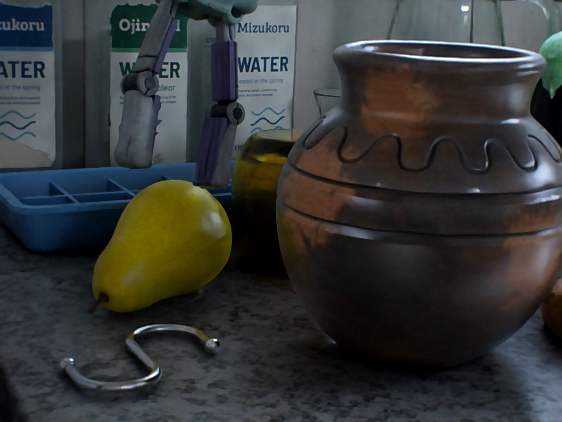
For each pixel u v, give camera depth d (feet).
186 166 2.738
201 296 2.058
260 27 2.918
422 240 1.545
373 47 1.817
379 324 1.627
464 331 1.624
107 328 1.865
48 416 1.509
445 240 1.544
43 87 2.705
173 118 2.835
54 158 2.763
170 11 1.729
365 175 1.573
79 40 3.066
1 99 2.682
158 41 1.701
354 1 3.385
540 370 1.754
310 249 1.641
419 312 1.593
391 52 1.840
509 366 1.765
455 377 1.709
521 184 1.571
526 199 1.573
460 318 1.602
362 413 1.560
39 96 2.707
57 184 2.593
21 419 1.519
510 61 1.590
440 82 1.570
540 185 1.592
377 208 1.555
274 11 2.930
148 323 1.898
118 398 1.578
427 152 1.563
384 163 1.568
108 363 1.709
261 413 1.546
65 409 1.534
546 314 1.911
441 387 1.667
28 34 2.663
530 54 1.712
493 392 1.656
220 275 2.196
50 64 2.702
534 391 1.667
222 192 2.614
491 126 1.607
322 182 1.620
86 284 2.103
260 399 1.595
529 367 1.765
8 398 1.615
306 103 3.399
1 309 1.941
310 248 1.640
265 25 2.925
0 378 1.680
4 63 2.663
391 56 1.586
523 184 1.573
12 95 2.686
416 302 1.583
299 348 1.807
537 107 2.767
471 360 1.756
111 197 2.489
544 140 1.660
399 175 1.554
